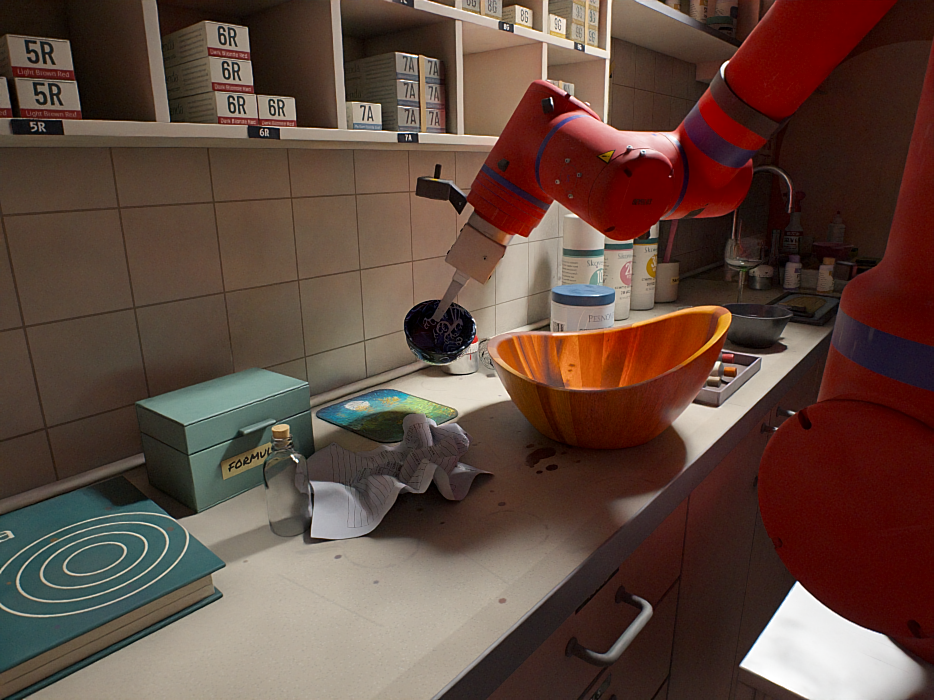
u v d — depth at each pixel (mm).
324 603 472
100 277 642
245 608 467
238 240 755
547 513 593
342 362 914
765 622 1347
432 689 391
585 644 592
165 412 603
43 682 390
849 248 2080
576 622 567
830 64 571
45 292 605
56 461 638
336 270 877
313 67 646
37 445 621
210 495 608
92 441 663
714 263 2059
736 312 1193
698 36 1332
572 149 656
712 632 980
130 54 509
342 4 667
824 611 596
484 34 829
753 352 1098
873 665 527
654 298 1514
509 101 940
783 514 439
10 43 424
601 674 641
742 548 1036
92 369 651
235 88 557
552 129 686
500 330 1202
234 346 775
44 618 413
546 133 690
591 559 524
